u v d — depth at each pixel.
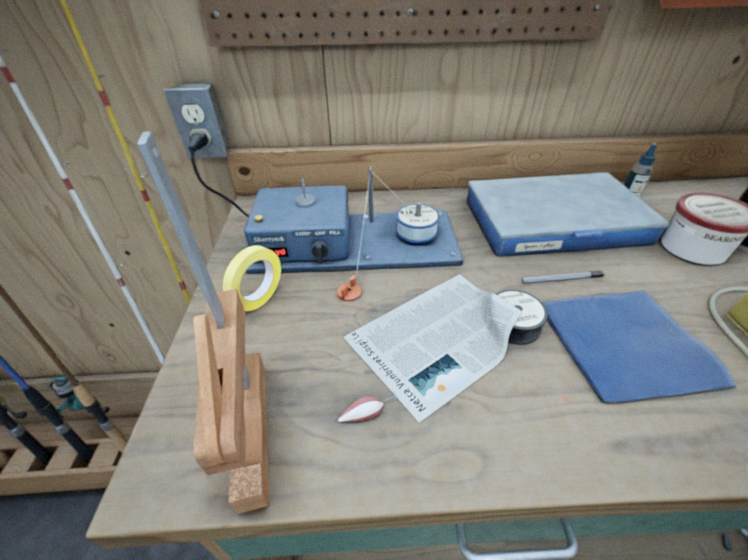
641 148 0.759
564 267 0.603
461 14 0.595
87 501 1.191
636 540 0.882
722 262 0.602
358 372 0.460
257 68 0.651
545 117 0.731
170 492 0.363
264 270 0.591
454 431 0.404
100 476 1.110
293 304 0.546
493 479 0.369
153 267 0.919
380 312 0.533
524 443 0.395
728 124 0.762
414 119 0.720
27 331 1.041
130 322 1.039
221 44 0.604
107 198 0.795
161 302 0.997
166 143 0.726
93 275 0.926
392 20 0.595
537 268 0.601
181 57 0.635
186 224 0.283
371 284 0.577
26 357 1.111
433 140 0.749
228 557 0.541
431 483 0.366
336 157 0.736
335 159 0.739
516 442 0.395
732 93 0.723
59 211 0.809
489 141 0.748
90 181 0.769
